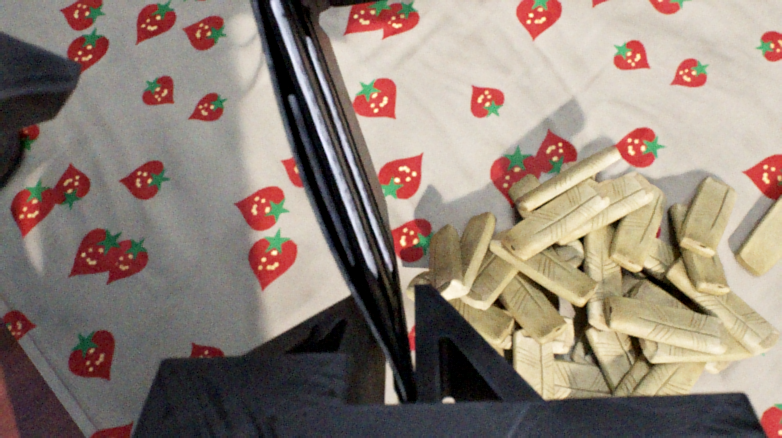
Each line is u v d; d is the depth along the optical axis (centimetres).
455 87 42.1
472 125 41.3
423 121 41.6
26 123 8.8
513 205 39.6
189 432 7.6
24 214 42.1
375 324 9.9
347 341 10.1
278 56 9.3
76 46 45.4
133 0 46.1
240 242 40.3
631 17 42.5
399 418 7.4
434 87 42.2
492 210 39.6
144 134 43.0
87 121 43.6
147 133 43.0
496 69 42.2
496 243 36.1
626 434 7.0
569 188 37.6
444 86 42.2
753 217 38.2
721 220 35.5
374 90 42.5
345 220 9.3
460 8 43.7
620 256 34.5
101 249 41.0
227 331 38.8
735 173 39.0
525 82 41.8
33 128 43.8
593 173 35.0
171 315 39.4
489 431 7.2
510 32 42.9
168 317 39.4
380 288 10.7
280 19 8.7
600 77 41.5
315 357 8.3
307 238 40.1
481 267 35.7
